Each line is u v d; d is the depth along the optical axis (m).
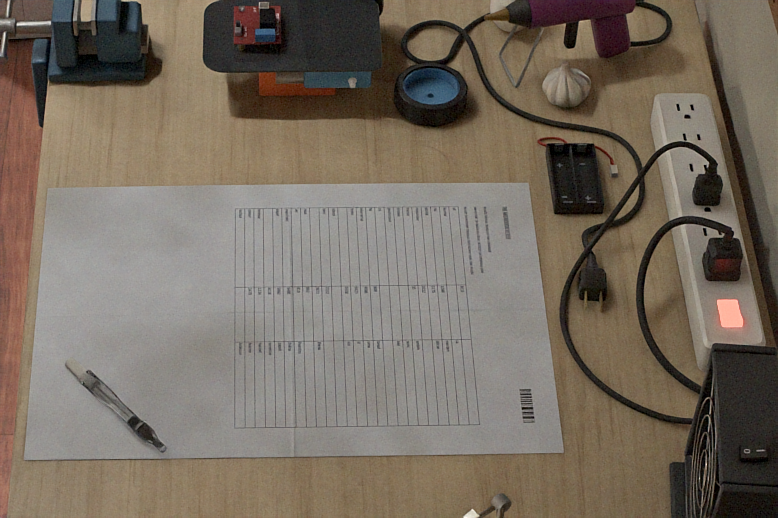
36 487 1.491
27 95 2.895
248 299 1.615
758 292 1.635
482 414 1.545
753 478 1.334
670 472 1.508
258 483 1.499
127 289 1.619
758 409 1.372
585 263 1.650
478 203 1.690
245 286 1.623
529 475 1.510
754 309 1.577
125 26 1.750
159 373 1.563
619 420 1.545
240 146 1.728
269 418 1.537
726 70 1.816
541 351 1.587
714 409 1.391
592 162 1.724
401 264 1.643
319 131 1.742
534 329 1.601
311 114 1.756
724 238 1.573
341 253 1.649
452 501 1.493
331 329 1.596
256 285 1.624
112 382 1.556
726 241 1.572
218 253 1.646
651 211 1.691
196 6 1.848
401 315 1.607
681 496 1.490
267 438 1.525
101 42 1.753
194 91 1.772
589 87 1.766
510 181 1.709
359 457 1.517
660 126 1.713
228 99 1.766
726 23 1.809
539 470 1.513
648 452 1.526
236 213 1.676
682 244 1.631
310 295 1.619
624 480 1.508
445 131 1.746
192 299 1.613
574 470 1.513
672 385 1.569
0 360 2.573
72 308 1.604
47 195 1.685
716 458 1.368
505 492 1.499
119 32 1.747
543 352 1.586
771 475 1.335
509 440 1.529
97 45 1.759
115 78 1.774
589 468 1.515
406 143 1.735
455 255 1.651
